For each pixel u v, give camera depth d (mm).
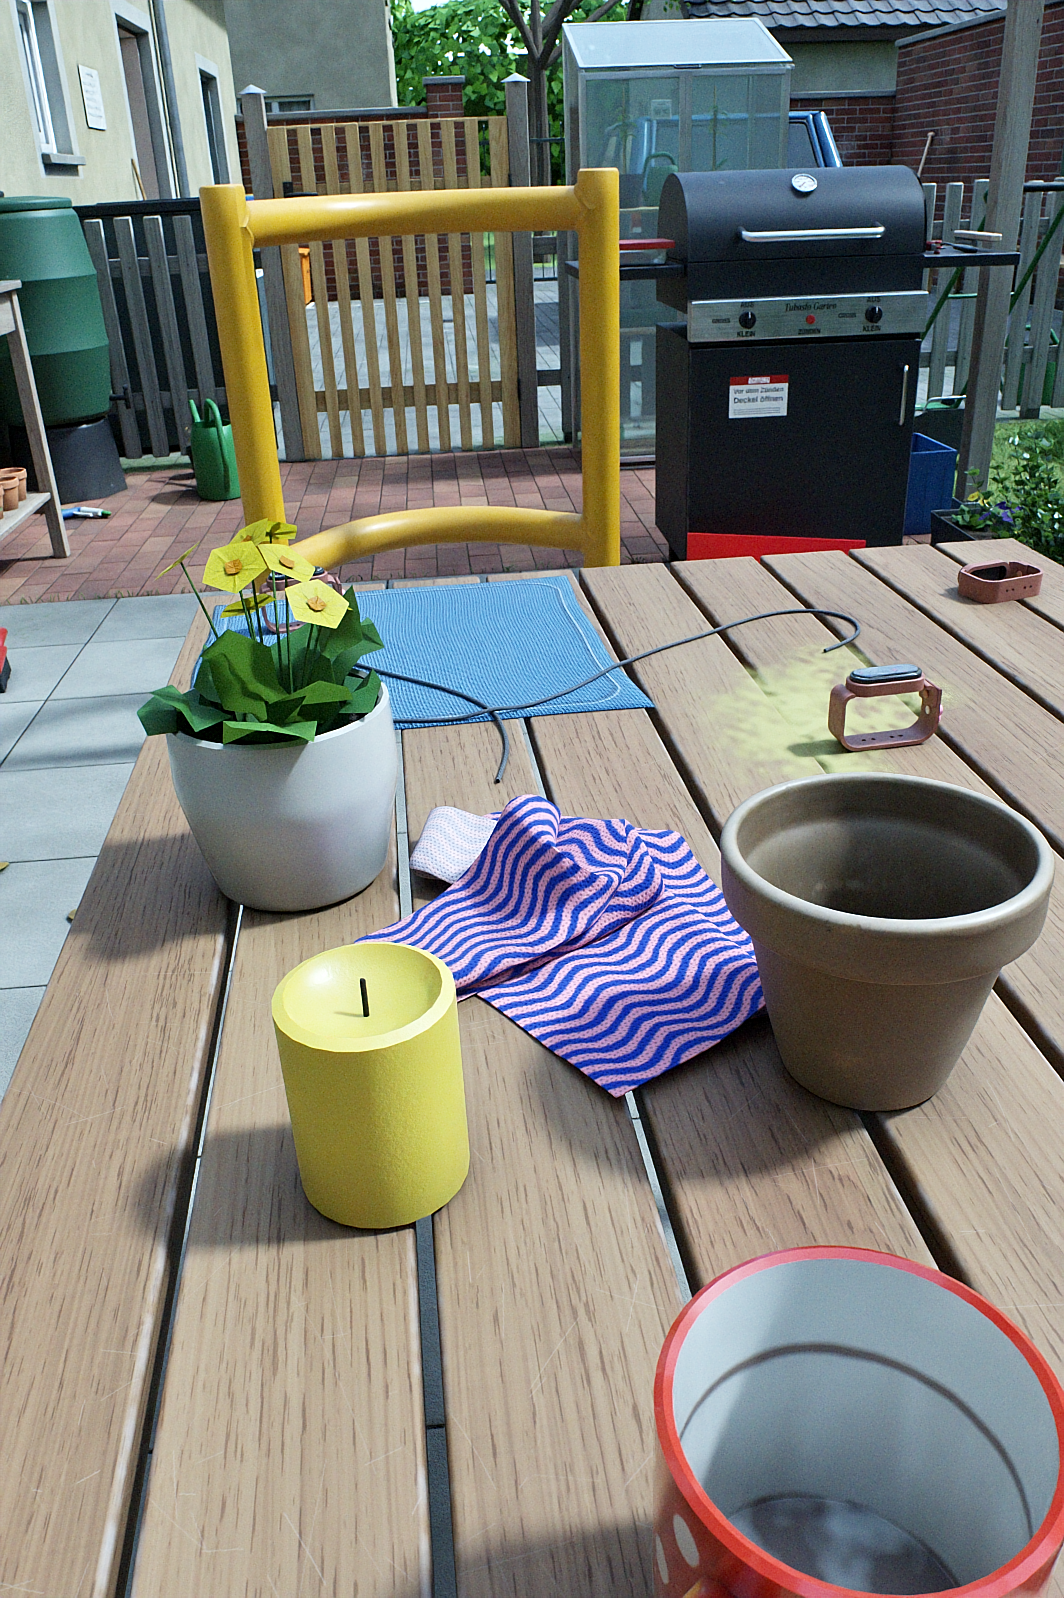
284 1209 416
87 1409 348
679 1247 412
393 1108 381
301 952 556
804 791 473
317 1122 387
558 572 1073
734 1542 213
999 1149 427
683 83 4223
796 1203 409
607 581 1043
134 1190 426
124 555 3998
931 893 471
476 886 571
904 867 476
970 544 1103
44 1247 404
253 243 2158
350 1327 371
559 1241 399
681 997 507
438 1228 406
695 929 539
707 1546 219
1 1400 352
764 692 832
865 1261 269
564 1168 428
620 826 568
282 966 547
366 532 2622
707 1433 282
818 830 479
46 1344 369
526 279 4990
